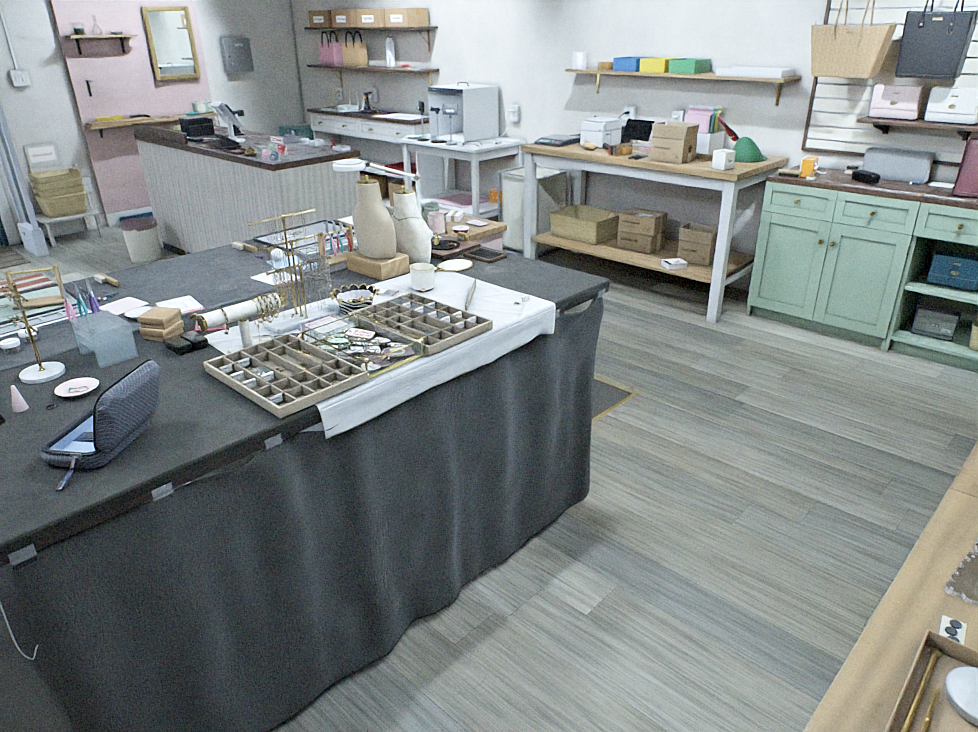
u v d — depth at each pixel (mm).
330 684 1962
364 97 6573
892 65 3799
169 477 1397
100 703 1434
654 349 3989
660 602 2272
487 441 2151
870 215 3733
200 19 6610
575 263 5392
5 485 1357
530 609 2252
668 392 3533
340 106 6880
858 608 2238
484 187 6187
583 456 2599
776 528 2590
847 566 2408
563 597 2297
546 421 2350
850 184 3804
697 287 4884
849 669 951
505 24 5463
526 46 5397
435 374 1871
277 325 2011
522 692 1976
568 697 1959
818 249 3967
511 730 1871
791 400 3444
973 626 1014
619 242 4843
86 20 5917
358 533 1849
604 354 3939
